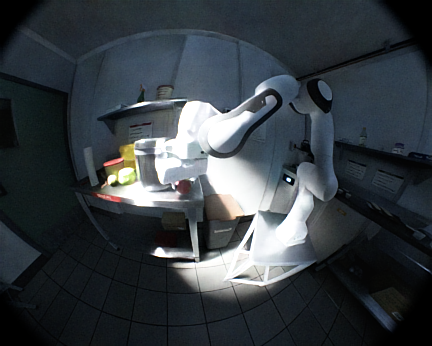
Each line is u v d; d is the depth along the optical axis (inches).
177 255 23.47
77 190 7.98
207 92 28.13
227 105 31.27
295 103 8.20
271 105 6.44
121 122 24.08
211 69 23.81
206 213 28.58
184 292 13.32
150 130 28.91
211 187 41.35
